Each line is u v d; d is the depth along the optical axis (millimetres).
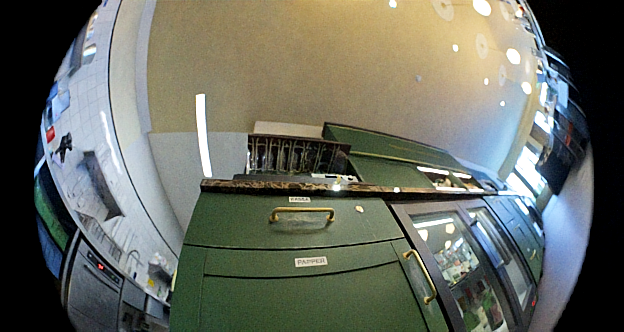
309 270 315
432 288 273
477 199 790
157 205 2187
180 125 1870
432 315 249
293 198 465
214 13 1081
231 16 1179
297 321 234
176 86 1525
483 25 1128
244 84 1787
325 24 1464
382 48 1719
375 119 2413
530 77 1605
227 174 2550
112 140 994
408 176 1623
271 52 1605
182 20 977
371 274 332
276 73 1787
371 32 1564
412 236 443
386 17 1410
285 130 2211
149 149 1870
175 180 2380
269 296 261
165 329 1155
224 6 1057
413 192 584
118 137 1102
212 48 1383
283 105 2070
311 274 309
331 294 286
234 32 1331
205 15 1058
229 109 1941
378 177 1464
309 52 1683
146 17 626
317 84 1967
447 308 263
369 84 2050
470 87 2134
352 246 380
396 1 1221
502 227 584
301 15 1351
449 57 1767
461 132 2830
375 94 2155
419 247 413
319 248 366
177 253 2770
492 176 3961
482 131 2910
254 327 209
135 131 1440
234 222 363
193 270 250
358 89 2082
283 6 1236
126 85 980
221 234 331
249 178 536
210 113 1903
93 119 588
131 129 1341
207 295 227
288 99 2031
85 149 551
